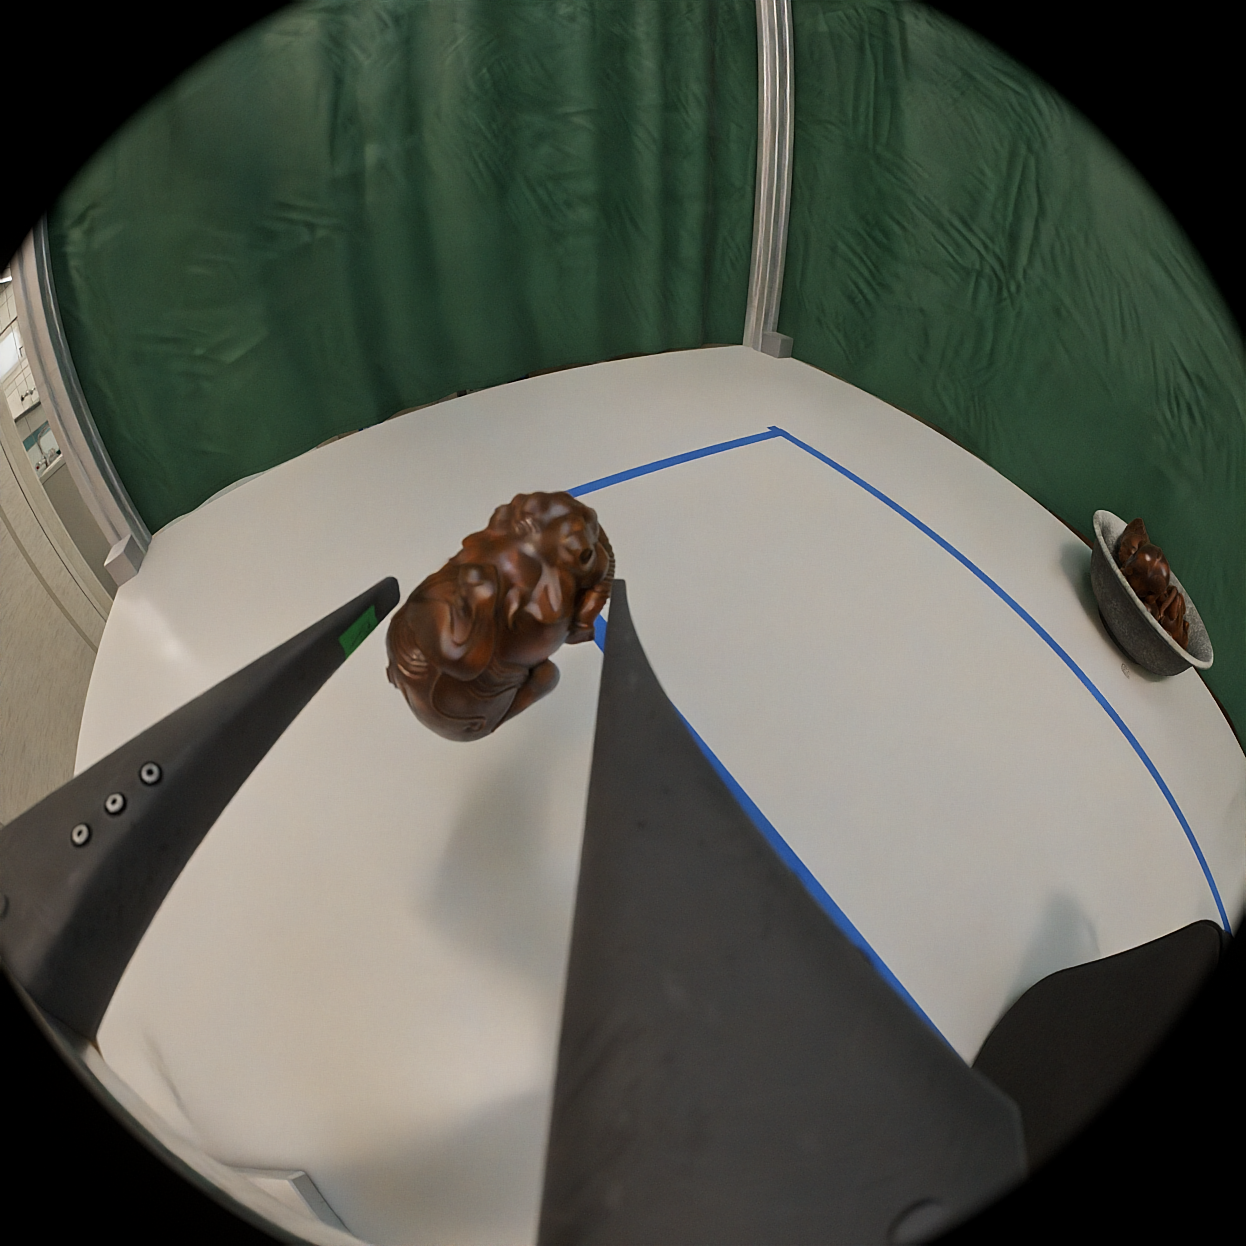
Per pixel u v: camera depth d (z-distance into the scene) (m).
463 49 0.174
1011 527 0.341
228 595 0.287
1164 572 0.157
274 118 0.147
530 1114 0.101
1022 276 0.258
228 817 0.174
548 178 0.367
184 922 0.129
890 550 0.307
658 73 0.271
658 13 0.179
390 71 0.167
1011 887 0.142
